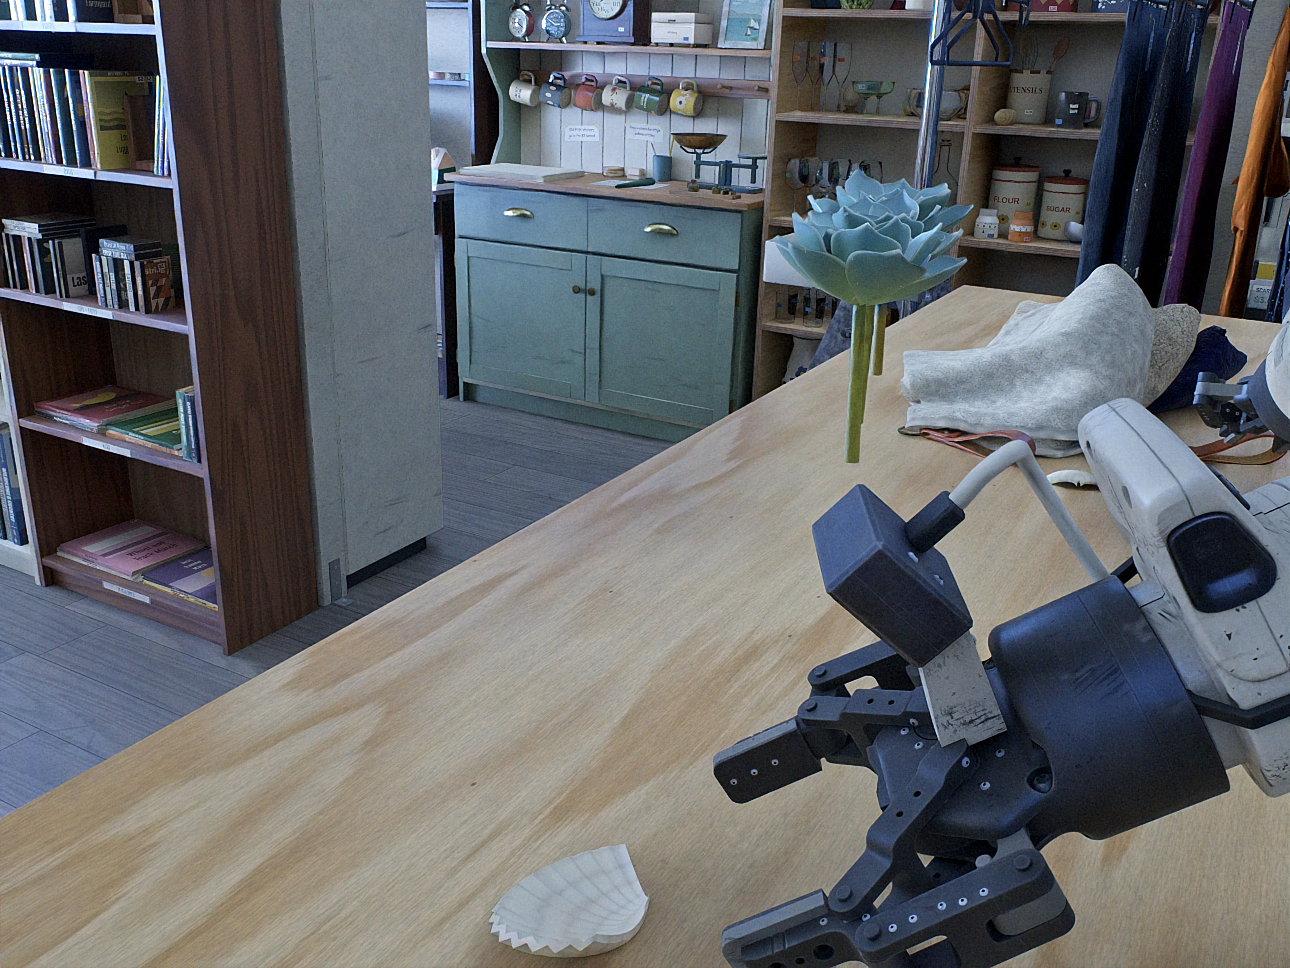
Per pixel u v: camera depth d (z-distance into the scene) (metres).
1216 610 0.328
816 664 0.631
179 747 0.540
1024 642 0.372
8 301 2.685
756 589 0.717
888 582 0.342
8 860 0.463
